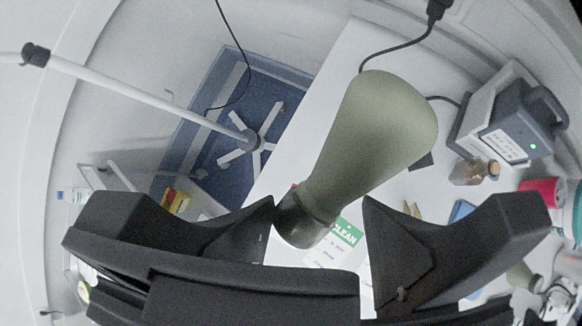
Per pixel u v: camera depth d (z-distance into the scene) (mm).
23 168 463
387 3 317
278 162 430
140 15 645
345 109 108
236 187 1461
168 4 710
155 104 585
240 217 95
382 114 91
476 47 251
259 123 1435
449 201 319
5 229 448
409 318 55
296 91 1338
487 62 246
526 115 134
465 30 196
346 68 396
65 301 865
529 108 131
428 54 340
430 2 177
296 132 422
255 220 111
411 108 85
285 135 429
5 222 447
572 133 104
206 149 1497
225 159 1352
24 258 523
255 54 1030
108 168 739
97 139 779
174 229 52
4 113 352
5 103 343
